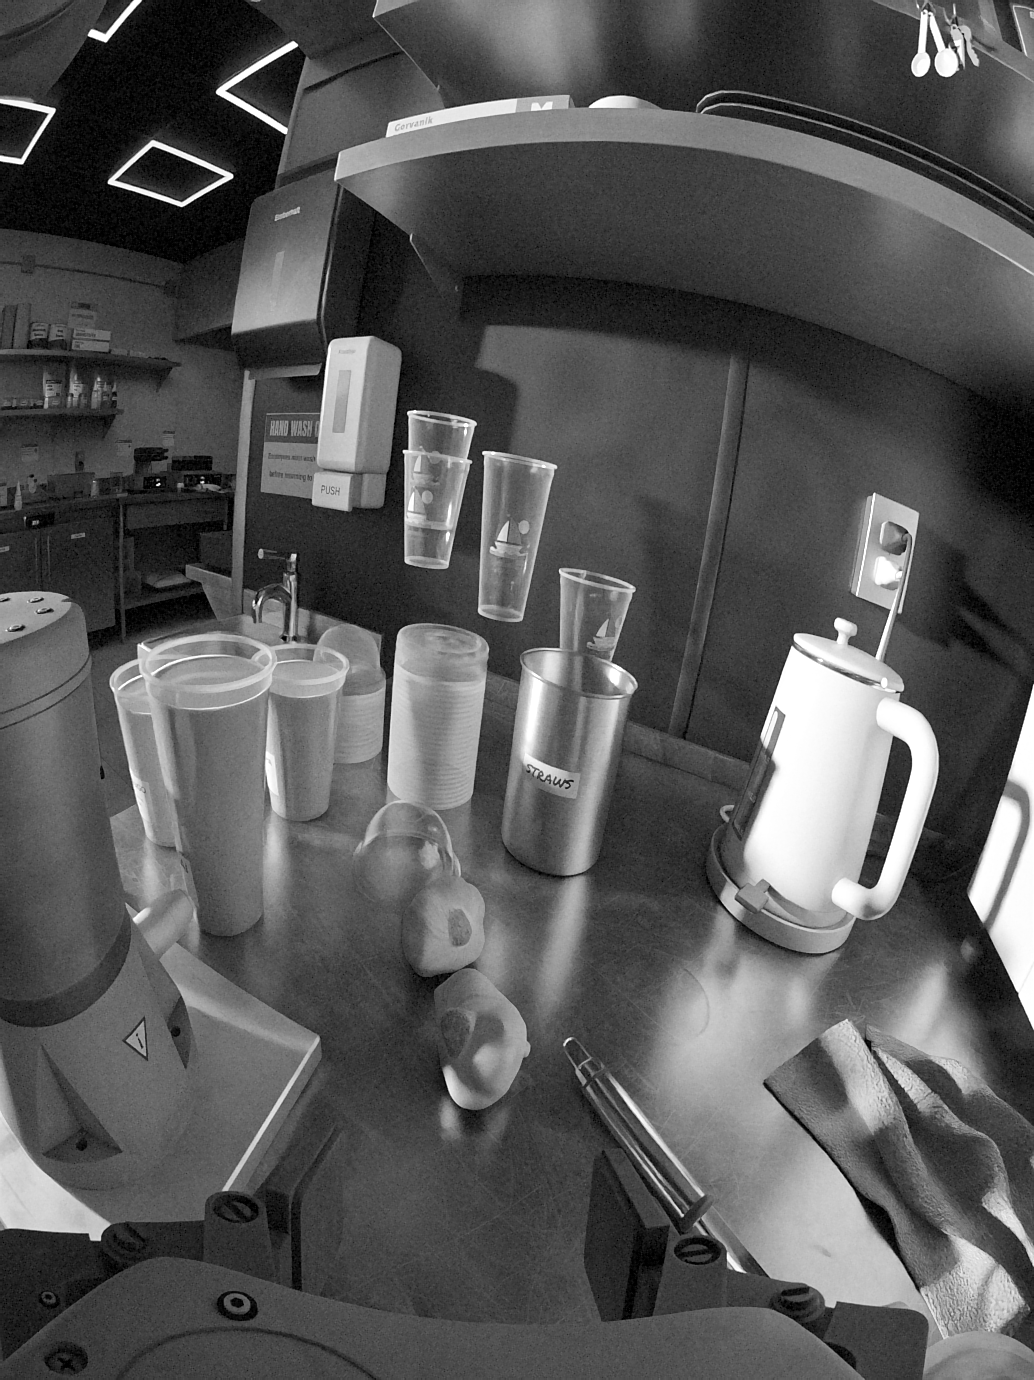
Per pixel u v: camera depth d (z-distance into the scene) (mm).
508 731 730
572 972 369
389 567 889
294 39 634
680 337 621
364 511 887
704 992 362
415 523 643
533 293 687
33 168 1243
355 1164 218
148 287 2970
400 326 783
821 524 599
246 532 1025
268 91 1386
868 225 294
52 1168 127
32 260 1926
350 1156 221
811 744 399
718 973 381
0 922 115
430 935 318
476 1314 163
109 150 1427
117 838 371
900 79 242
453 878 355
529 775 453
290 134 774
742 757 711
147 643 814
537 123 347
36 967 127
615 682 499
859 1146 233
